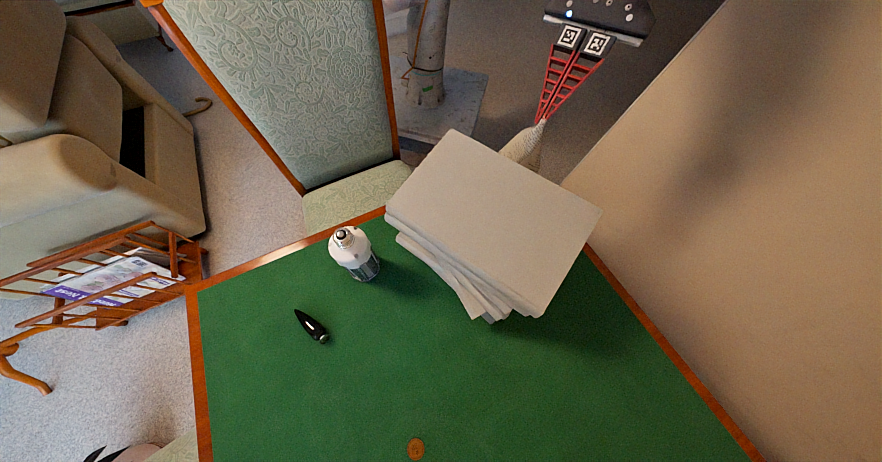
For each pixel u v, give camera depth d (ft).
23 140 2.484
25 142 2.379
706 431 1.259
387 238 1.696
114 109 3.318
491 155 1.163
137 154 3.643
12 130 2.244
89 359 3.375
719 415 1.290
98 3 5.193
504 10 7.235
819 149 1.285
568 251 0.983
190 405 3.164
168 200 3.455
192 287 1.551
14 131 2.268
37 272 2.607
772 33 1.273
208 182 4.613
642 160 2.061
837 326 1.467
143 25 5.720
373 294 1.537
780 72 1.298
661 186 2.010
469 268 1.024
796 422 1.826
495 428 1.258
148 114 3.991
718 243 1.822
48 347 3.433
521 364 1.380
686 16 7.163
